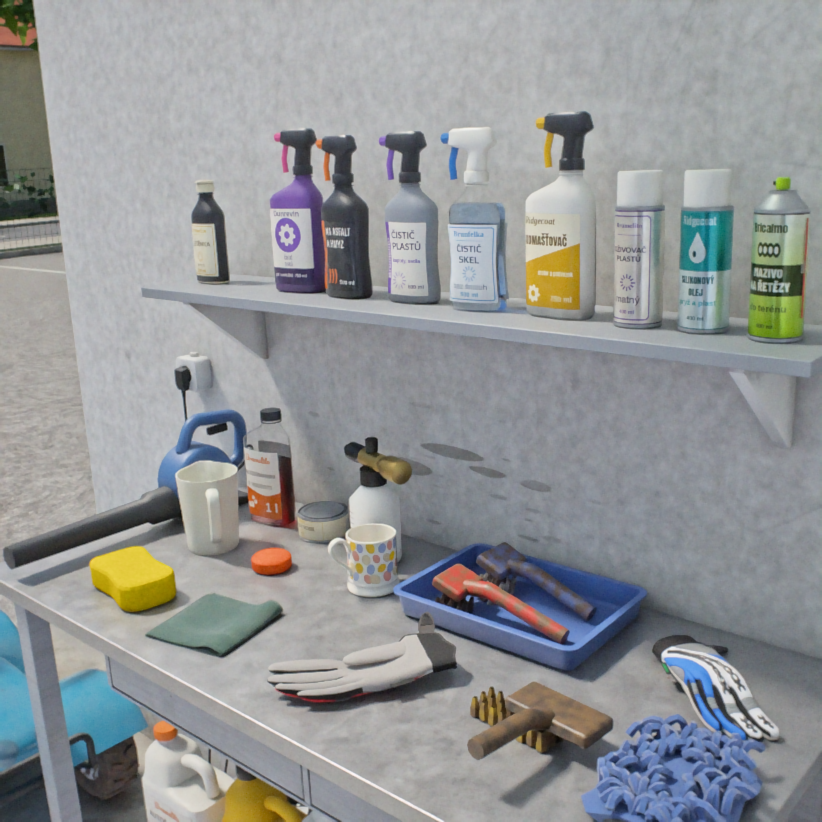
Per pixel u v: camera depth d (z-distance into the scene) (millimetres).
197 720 1485
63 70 2304
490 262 1427
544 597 1577
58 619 1596
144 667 1435
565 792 1104
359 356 1849
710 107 1296
